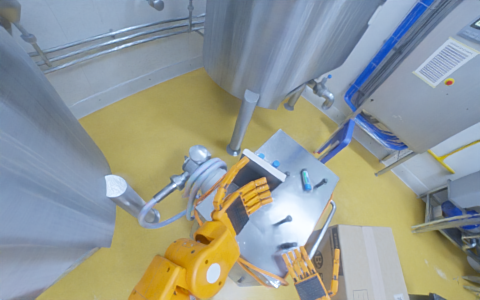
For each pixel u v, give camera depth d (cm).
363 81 184.9
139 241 117.2
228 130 191.2
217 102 210.7
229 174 37.5
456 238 159.2
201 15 177.2
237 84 120.9
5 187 25.3
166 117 181.7
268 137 199.1
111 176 71.2
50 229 34.7
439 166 175.8
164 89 203.0
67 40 109.8
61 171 40.0
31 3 86.2
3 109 25.8
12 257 26.9
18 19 76.4
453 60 105.7
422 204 201.6
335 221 161.4
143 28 149.0
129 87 180.4
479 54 97.0
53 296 86.4
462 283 152.1
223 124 194.2
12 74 29.0
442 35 103.4
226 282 116.3
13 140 27.0
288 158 79.3
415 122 145.4
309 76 108.6
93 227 53.1
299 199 69.3
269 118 216.3
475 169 151.8
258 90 118.6
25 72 33.0
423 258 158.5
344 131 154.0
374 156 227.2
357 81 188.9
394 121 159.1
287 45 90.6
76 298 88.8
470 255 153.3
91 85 147.7
